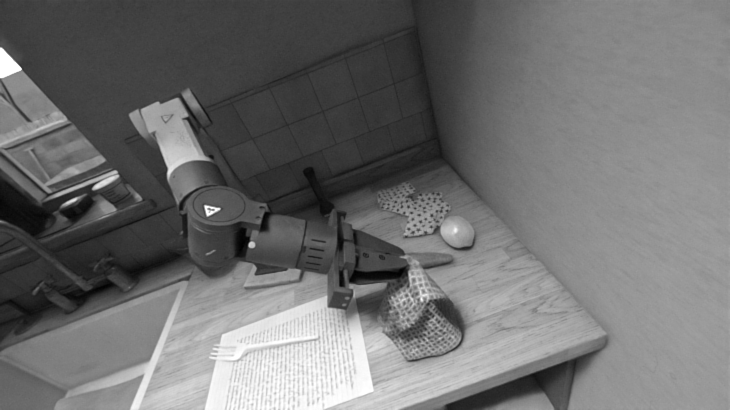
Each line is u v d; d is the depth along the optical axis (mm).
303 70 737
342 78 763
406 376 465
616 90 284
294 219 345
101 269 933
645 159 281
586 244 412
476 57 514
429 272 603
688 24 212
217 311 702
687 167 247
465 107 635
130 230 880
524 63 398
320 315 603
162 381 598
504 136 521
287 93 758
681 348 321
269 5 663
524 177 506
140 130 434
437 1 578
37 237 867
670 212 276
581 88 322
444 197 768
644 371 392
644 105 263
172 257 957
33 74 654
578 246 431
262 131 797
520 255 569
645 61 249
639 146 282
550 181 439
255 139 805
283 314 634
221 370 575
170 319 745
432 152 912
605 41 276
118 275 856
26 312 962
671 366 344
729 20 191
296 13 680
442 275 588
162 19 643
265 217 330
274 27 687
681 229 272
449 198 759
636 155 288
